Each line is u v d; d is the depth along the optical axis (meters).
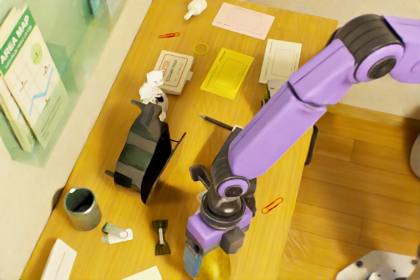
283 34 1.394
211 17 1.422
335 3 1.827
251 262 1.096
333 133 2.204
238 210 0.919
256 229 1.130
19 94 0.847
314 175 2.109
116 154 1.218
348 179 2.101
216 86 1.309
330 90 0.762
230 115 1.271
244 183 0.868
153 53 1.362
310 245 1.968
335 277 1.911
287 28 1.404
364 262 1.889
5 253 1.005
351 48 0.734
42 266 1.091
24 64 0.845
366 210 2.037
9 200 0.971
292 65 1.341
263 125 0.802
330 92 0.766
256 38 1.387
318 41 1.382
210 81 1.317
